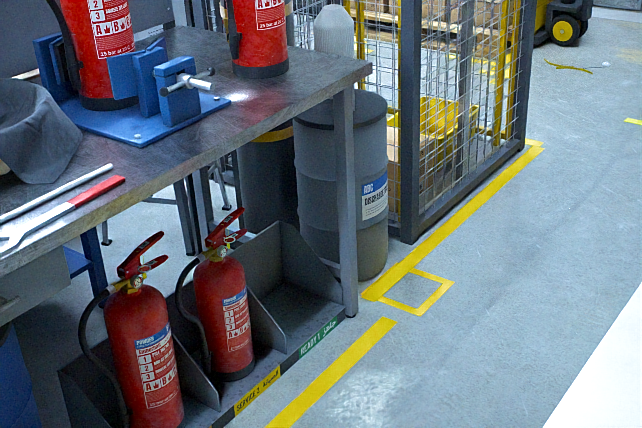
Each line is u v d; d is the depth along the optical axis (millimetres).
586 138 3752
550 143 3724
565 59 4677
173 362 2074
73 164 1756
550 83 4366
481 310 2657
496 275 2827
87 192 1618
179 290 2114
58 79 1995
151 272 2942
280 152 2820
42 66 1988
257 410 2301
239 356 2306
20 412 1740
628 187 3331
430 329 2583
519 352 2468
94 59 1918
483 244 3005
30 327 2690
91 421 2047
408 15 2610
